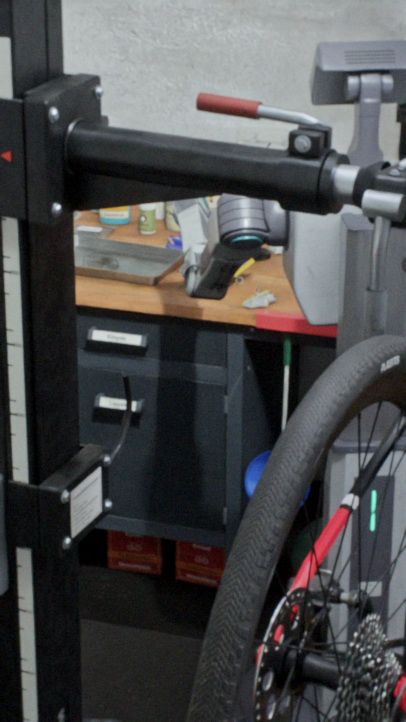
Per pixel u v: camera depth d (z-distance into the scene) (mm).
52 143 2128
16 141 2136
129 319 4259
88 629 4407
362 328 3213
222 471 4346
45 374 2289
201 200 3882
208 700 1459
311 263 3264
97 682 4194
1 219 2200
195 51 4646
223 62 4645
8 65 2112
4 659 2476
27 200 2164
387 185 1962
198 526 4430
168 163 2103
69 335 2331
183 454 4361
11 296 2237
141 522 4476
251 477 4302
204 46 4626
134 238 4597
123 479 4443
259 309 4143
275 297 4214
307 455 1537
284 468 1523
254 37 4567
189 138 2111
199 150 2090
